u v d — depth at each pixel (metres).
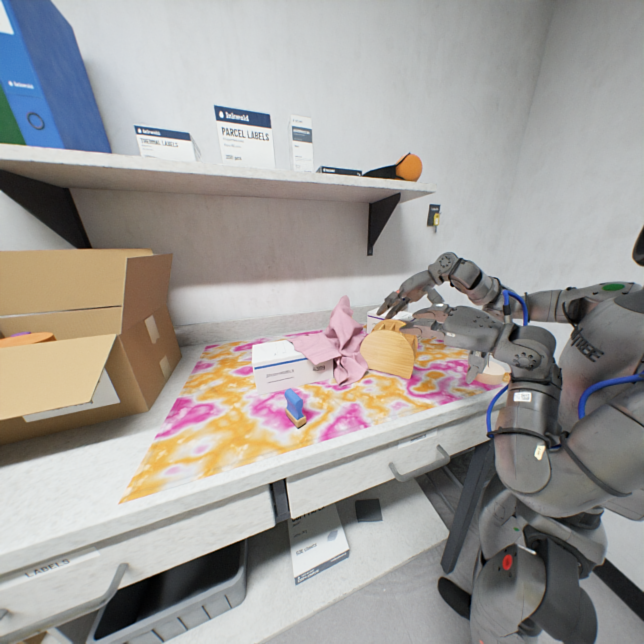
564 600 0.349
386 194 0.695
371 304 0.970
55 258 0.525
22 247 0.575
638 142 0.683
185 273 0.716
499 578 0.414
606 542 0.366
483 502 0.638
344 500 1.017
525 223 0.999
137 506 0.293
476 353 0.376
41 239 0.582
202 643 0.655
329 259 0.861
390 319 0.623
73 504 0.296
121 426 0.425
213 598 0.631
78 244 0.588
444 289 1.111
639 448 0.204
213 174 0.485
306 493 0.416
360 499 1.020
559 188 0.873
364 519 0.938
